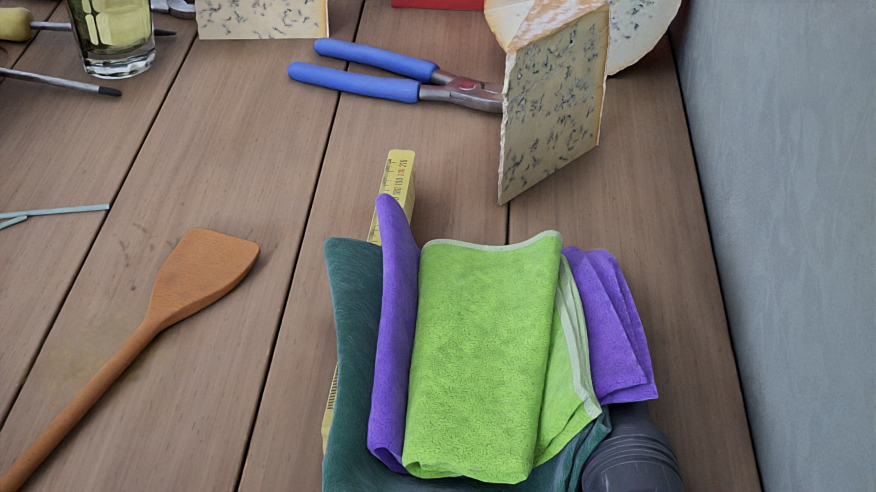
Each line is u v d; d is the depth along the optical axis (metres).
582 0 0.696
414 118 0.790
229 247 0.658
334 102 0.806
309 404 0.573
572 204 0.712
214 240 0.662
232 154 0.752
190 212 0.700
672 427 0.564
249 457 0.545
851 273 0.426
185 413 0.567
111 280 0.648
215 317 0.624
